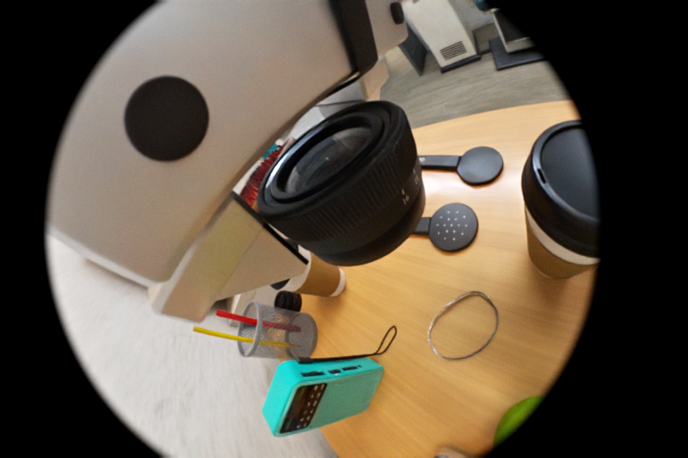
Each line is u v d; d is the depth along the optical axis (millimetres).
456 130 199
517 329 83
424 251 181
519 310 87
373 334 183
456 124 201
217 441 101
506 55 695
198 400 140
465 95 1006
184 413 112
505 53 702
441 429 82
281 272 53
